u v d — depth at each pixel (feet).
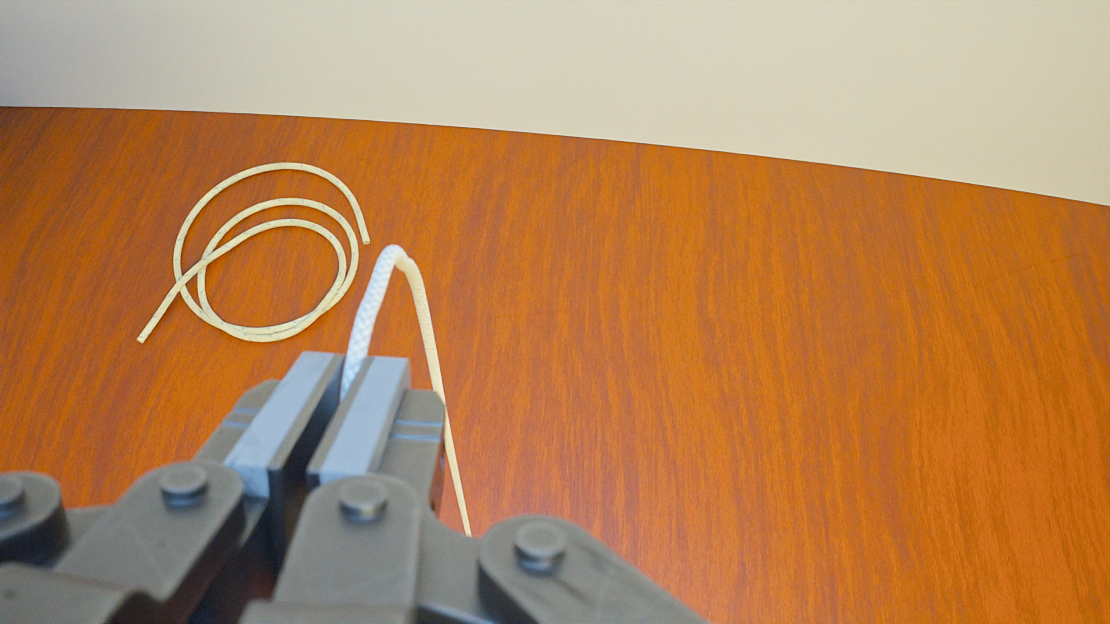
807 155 2.609
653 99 2.426
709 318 2.256
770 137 2.544
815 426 2.093
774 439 2.063
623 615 0.197
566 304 2.244
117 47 2.282
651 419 2.070
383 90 2.449
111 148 2.443
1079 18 1.946
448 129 2.583
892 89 2.296
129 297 2.141
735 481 1.991
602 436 2.033
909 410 2.140
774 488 1.987
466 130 2.586
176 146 2.464
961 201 2.608
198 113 2.552
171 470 0.232
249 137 2.505
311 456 0.303
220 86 2.446
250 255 2.252
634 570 0.216
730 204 2.500
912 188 2.618
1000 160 2.534
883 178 2.630
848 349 2.236
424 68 2.356
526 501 1.923
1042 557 1.918
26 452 1.859
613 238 2.386
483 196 2.436
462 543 0.247
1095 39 2.002
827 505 1.971
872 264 2.416
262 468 0.256
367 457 0.270
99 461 1.871
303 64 2.353
